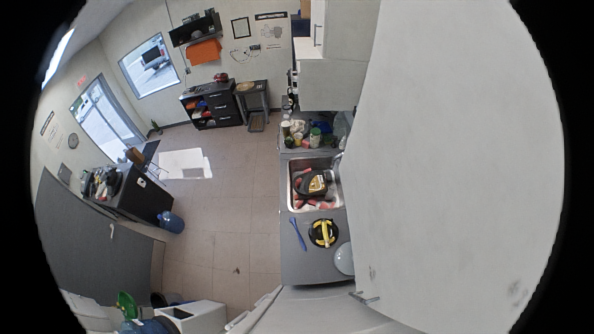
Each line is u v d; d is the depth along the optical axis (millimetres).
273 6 1447
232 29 1645
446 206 132
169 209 1951
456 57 85
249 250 1754
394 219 249
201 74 2183
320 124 1553
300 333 279
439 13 74
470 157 98
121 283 693
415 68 158
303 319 385
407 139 209
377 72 264
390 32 182
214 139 2741
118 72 1474
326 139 1412
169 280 1415
